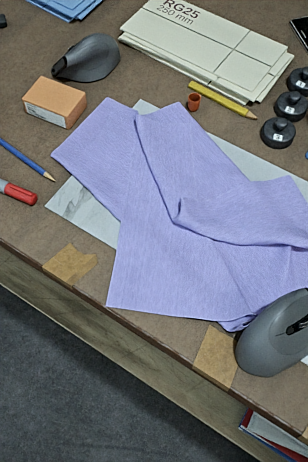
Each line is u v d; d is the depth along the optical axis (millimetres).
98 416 1368
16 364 1439
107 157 733
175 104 786
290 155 740
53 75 811
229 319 599
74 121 766
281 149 745
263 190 697
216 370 583
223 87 803
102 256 658
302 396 570
